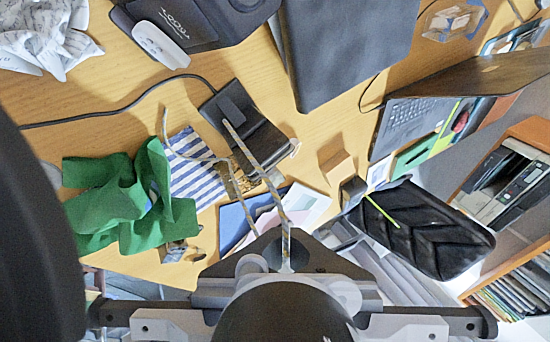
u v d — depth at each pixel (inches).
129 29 10.30
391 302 98.33
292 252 6.81
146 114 13.87
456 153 59.49
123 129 13.76
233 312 3.11
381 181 38.66
